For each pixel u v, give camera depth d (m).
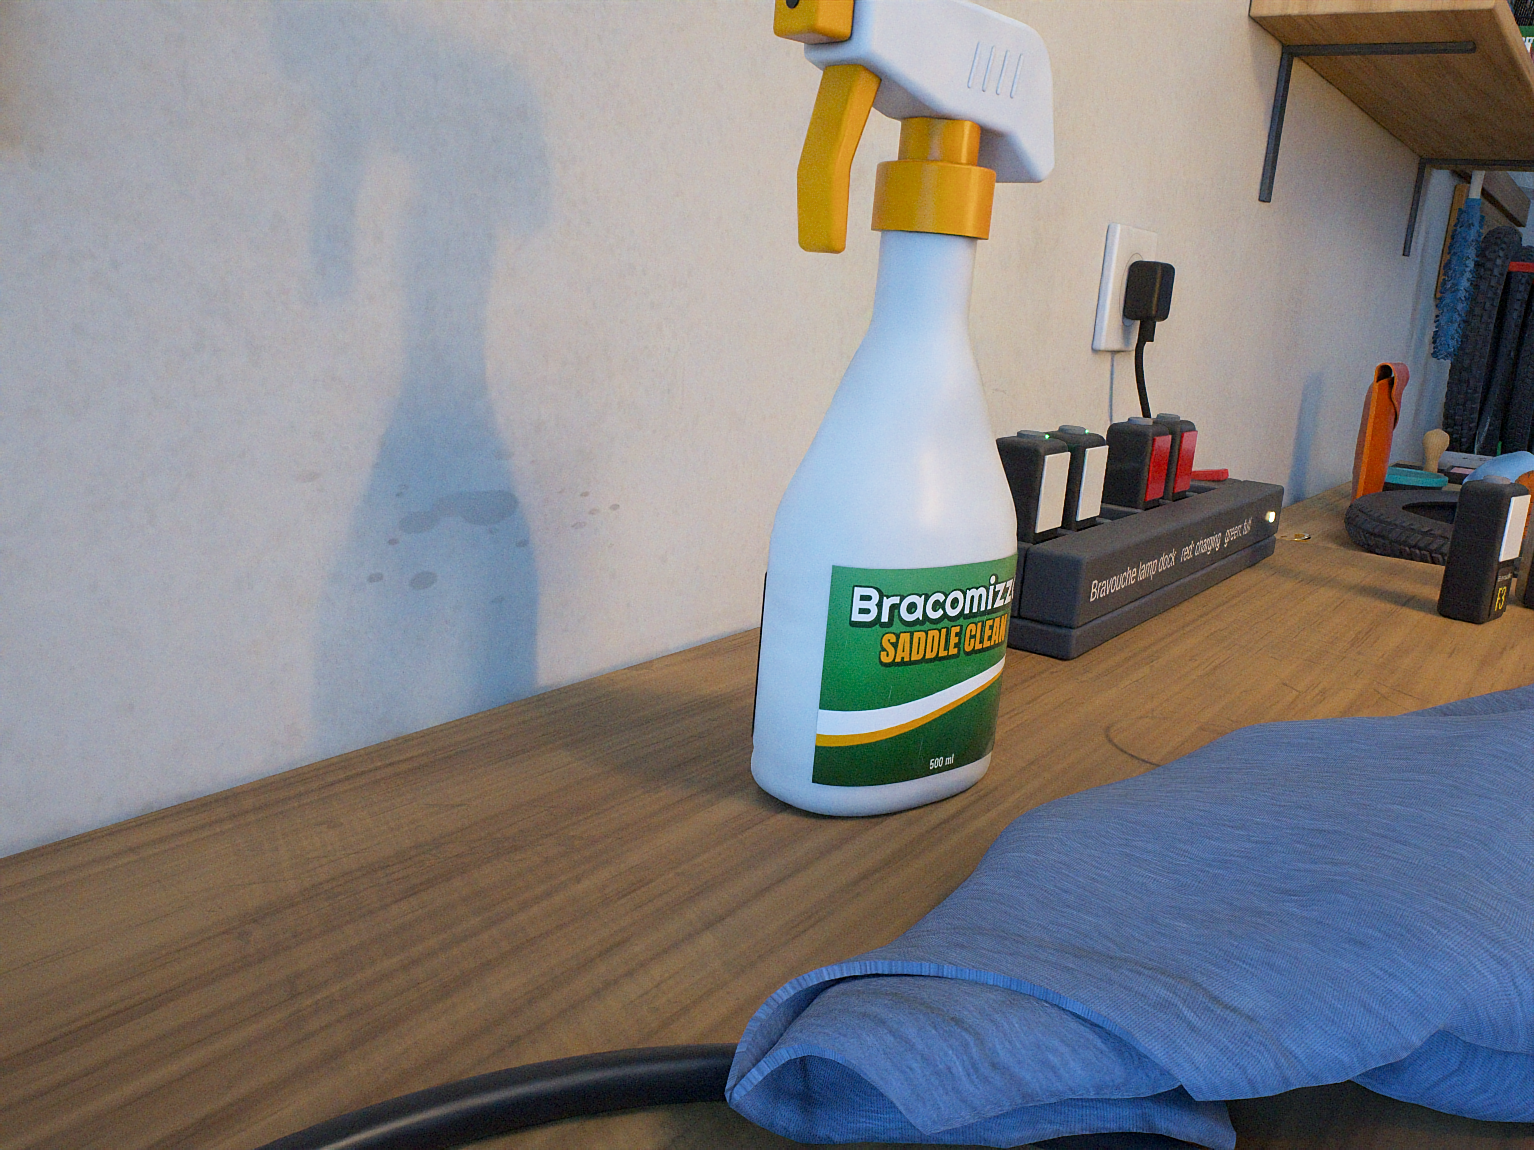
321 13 0.363
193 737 0.372
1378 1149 0.246
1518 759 0.294
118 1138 0.220
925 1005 0.224
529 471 0.465
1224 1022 0.225
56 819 0.342
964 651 0.381
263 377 0.369
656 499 0.529
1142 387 0.928
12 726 0.328
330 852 0.329
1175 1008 0.227
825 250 0.343
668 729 0.438
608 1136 0.231
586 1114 0.235
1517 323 2.574
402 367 0.409
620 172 0.475
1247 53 1.073
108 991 0.262
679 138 0.499
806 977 0.238
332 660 0.408
